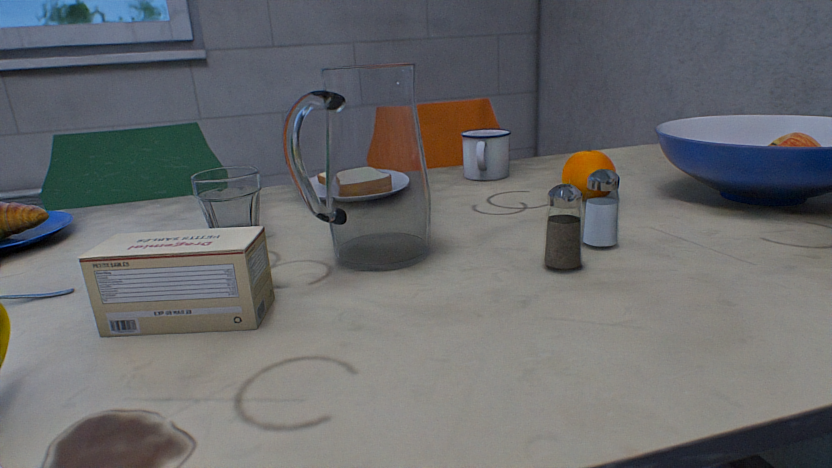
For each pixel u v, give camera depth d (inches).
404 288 20.93
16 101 60.31
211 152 54.10
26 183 62.96
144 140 52.87
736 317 17.35
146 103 63.69
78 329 19.19
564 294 19.64
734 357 15.22
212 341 17.81
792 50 38.50
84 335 18.73
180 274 17.74
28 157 62.23
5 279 24.31
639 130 55.76
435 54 70.65
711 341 16.08
